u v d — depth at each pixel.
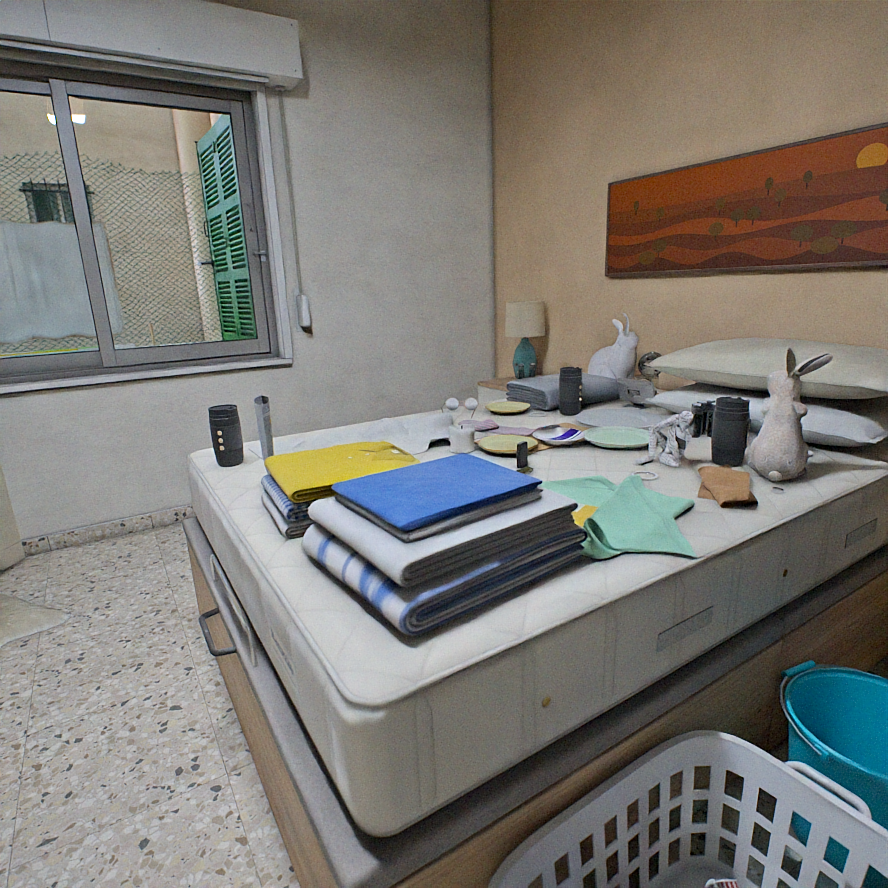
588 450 1.569
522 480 0.921
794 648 1.199
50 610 1.875
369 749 0.662
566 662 0.812
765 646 1.123
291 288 2.720
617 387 2.158
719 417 1.370
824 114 1.764
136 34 2.064
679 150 2.200
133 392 2.452
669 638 0.944
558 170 2.753
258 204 2.622
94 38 2.002
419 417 2.044
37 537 2.364
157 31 2.095
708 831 0.991
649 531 1.021
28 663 1.655
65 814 1.161
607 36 2.386
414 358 3.158
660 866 0.972
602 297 2.656
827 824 0.845
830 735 1.129
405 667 0.704
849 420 1.423
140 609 1.924
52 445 2.333
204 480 1.471
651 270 2.371
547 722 0.818
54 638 1.775
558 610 0.820
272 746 0.985
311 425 2.917
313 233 2.721
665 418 1.892
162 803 1.180
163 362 2.562
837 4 1.684
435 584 0.773
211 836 1.104
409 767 0.691
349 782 0.697
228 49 2.229
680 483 1.290
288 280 2.705
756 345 1.662
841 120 1.729
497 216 3.205
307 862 0.884
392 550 0.767
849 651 1.379
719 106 2.038
